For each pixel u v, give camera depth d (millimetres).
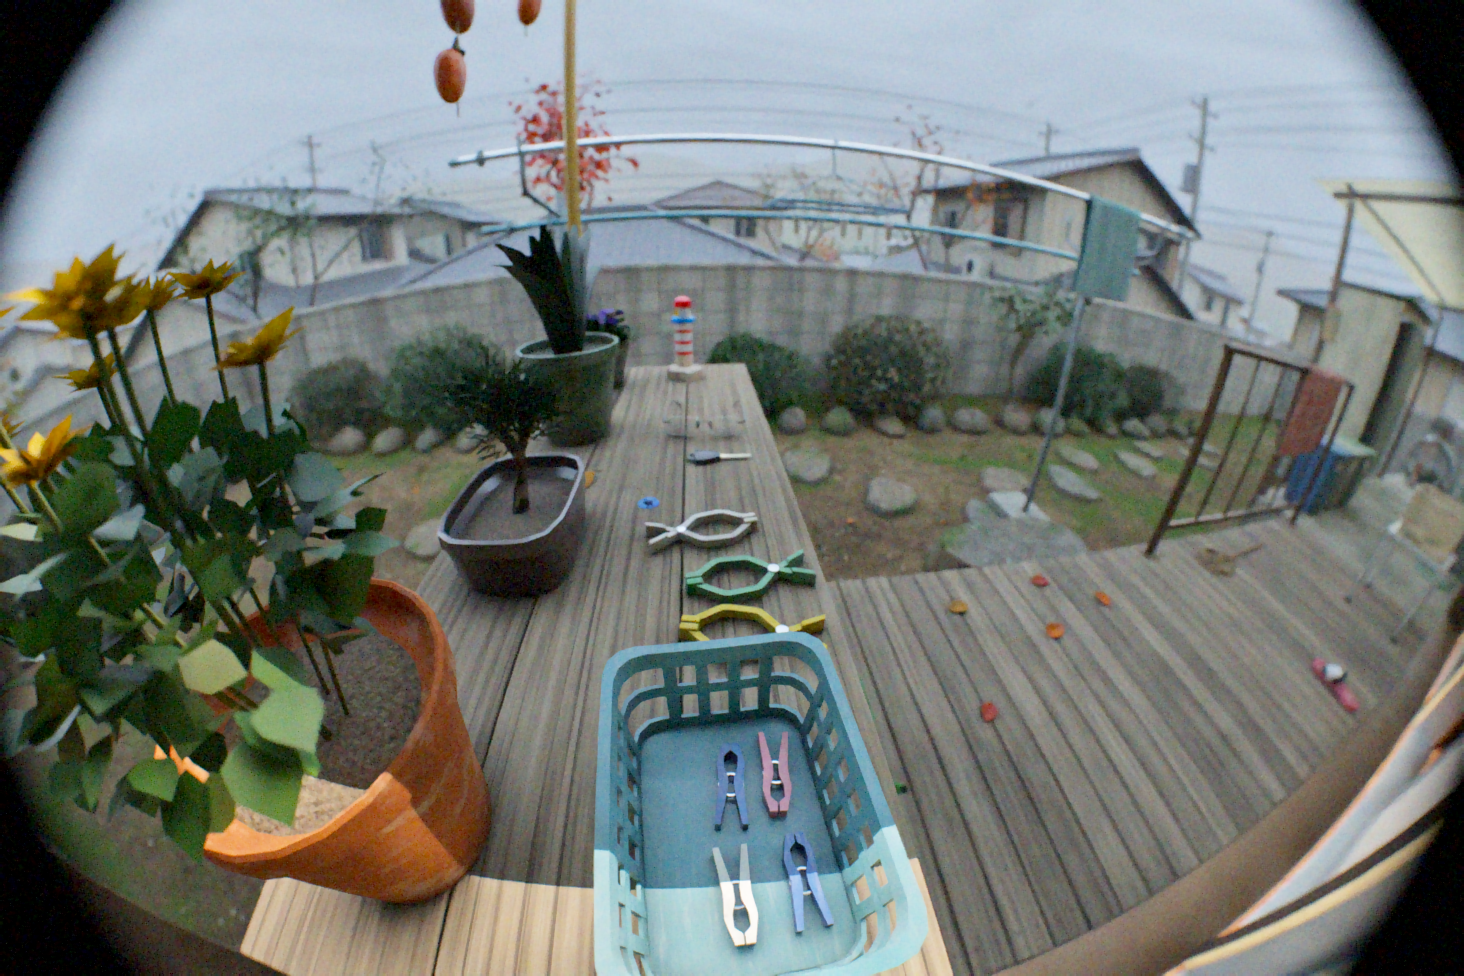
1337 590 1267
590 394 705
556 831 243
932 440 3590
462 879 203
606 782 204
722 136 1149
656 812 258
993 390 4672
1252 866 527
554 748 298
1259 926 318
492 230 1436
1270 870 495
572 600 438
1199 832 662
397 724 178
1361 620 1060
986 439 3648
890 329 4026
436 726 166
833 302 4110
